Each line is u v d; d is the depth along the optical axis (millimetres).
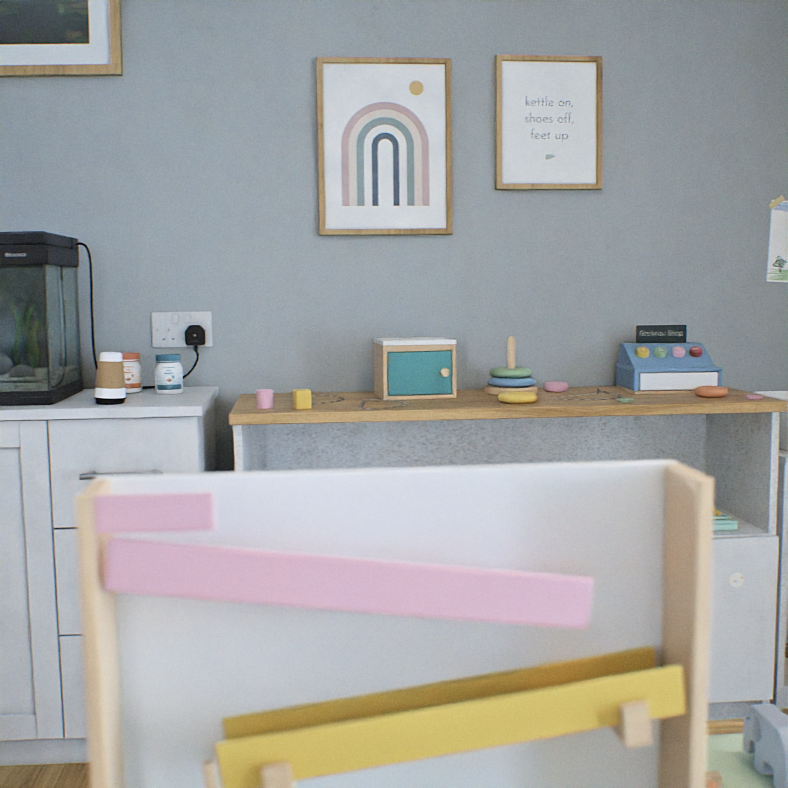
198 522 556
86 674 559
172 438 2092
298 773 577
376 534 622
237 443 2134
